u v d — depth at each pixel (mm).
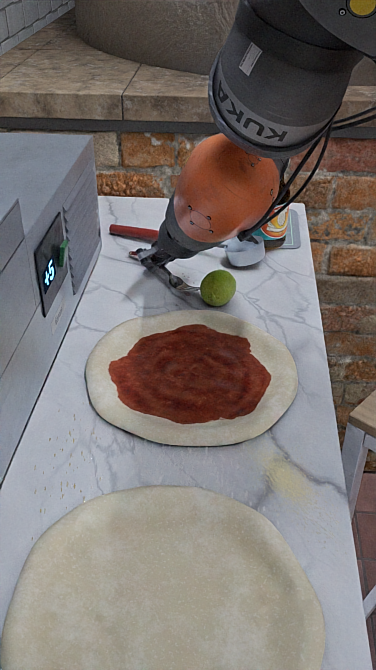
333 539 667
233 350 930
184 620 589
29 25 1960
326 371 898
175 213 886
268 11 591
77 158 957
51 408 834
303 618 578
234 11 1378
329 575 632
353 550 657
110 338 935
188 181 802
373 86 1394
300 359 921
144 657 561
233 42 628
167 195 1486
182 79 1444
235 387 863
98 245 1130
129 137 1411
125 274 1121
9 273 696
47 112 1378
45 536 646
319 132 672
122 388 862
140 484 729
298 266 1145
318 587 622
